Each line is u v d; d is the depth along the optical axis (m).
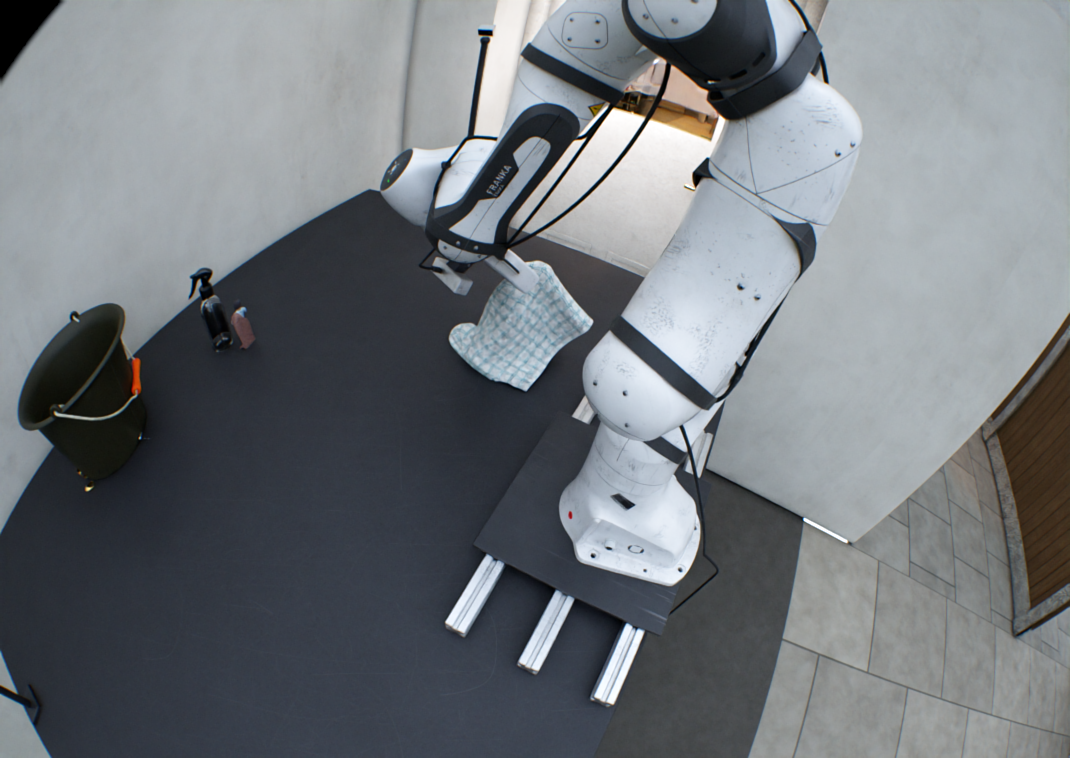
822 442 1.641
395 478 0.730
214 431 0.698
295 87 0.833
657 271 0.378
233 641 0.509
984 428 2.928
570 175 1.573
